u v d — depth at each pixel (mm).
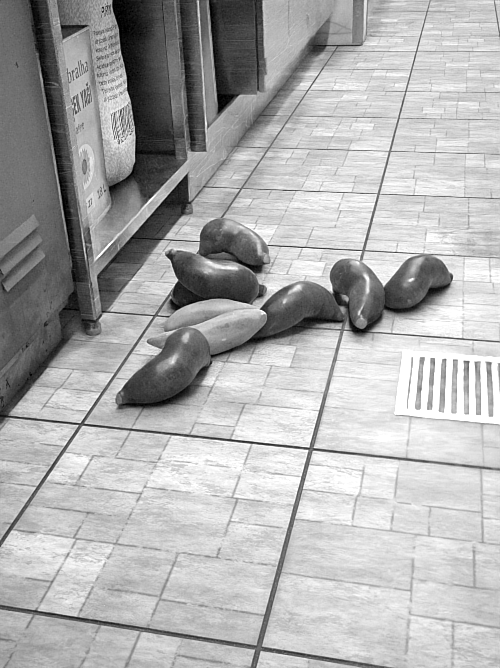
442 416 1177
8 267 1140
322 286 1429
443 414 1182
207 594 910
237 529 997
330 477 1074
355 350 1349
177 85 1759
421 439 1137
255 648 848
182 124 1799
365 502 1030
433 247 1692
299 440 1145
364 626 864
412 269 1440
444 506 1018
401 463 1094
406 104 2672
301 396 1239
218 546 973
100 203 1545
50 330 1372
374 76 3030
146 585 925
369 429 1161
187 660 836
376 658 830
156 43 1782
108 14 1568
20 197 1168
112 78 1605
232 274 1398
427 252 1671
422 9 4287
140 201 1618
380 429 1160
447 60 3213
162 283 1595
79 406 1239
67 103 1237
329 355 1339
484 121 2467
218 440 1153
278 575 933
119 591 919
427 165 2140
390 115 2566
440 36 3637
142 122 1877
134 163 1827
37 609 902
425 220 1818
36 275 1232
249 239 1615
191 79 1803
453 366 1295
